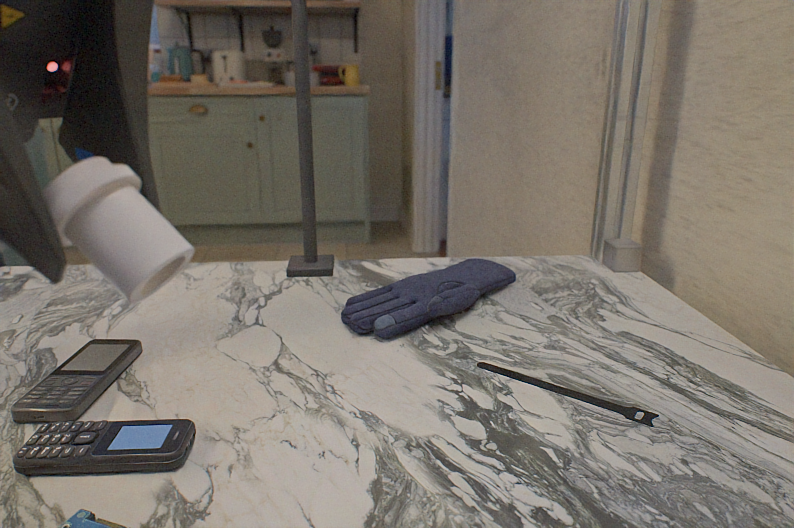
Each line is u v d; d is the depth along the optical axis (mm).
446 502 354
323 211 3366
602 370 511
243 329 594
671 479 374
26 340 570
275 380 495
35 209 204
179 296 681
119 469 377
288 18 3571
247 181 3269
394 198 3998
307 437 417
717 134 692
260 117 3139
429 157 3151
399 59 3721
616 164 756
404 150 3753
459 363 524
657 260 830
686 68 748
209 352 545
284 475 378
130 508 349
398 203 4012
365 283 723
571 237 1131
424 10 2931
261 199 3328
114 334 582
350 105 3199
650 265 849
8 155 198
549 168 1235
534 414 445
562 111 1155
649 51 715
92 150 256
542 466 386
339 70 3196
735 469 383
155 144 3157
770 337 617
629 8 699
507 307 649
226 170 3246
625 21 708
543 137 1264
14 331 589
